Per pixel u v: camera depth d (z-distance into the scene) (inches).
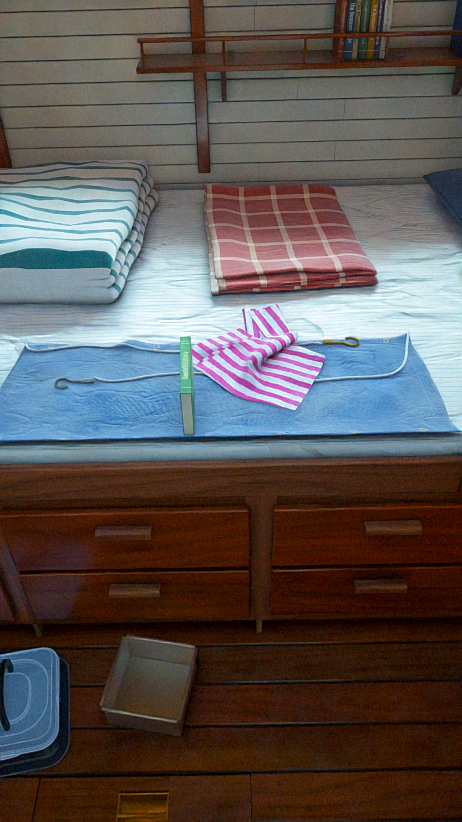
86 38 84.11
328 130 91.49
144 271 77.20
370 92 88.39
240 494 56.82
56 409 58.13
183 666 69.38
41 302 71.53
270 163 94.34
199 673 68.87
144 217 84.31
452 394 59.05
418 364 61.69
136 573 62.84
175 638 72.00
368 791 59.94
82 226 74.10
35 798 60.10
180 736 64.03
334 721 64.81
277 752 62.70
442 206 89.65
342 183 96.24
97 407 58.14
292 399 58.30
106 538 57.55
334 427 55.34
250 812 58.86
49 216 76.43
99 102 88.98
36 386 60.56
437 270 76.07
